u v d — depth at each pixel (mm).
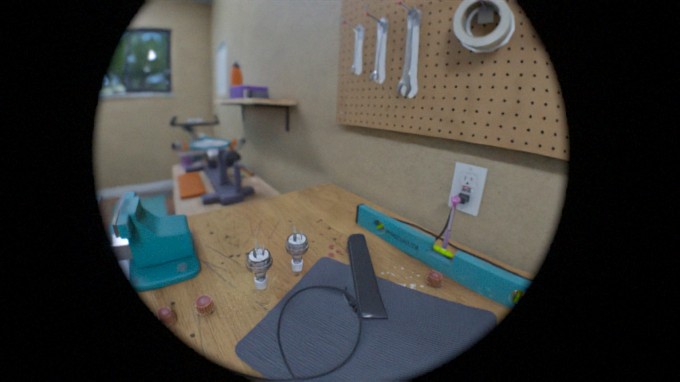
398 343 241
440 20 444
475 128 419
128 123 2314
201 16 2596
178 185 1112
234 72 1279
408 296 319
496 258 417
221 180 1087
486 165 427
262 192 1142
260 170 1519
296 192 724
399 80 549
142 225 303
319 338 248
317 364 213
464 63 419
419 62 500
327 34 792
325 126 860
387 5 546
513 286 270
